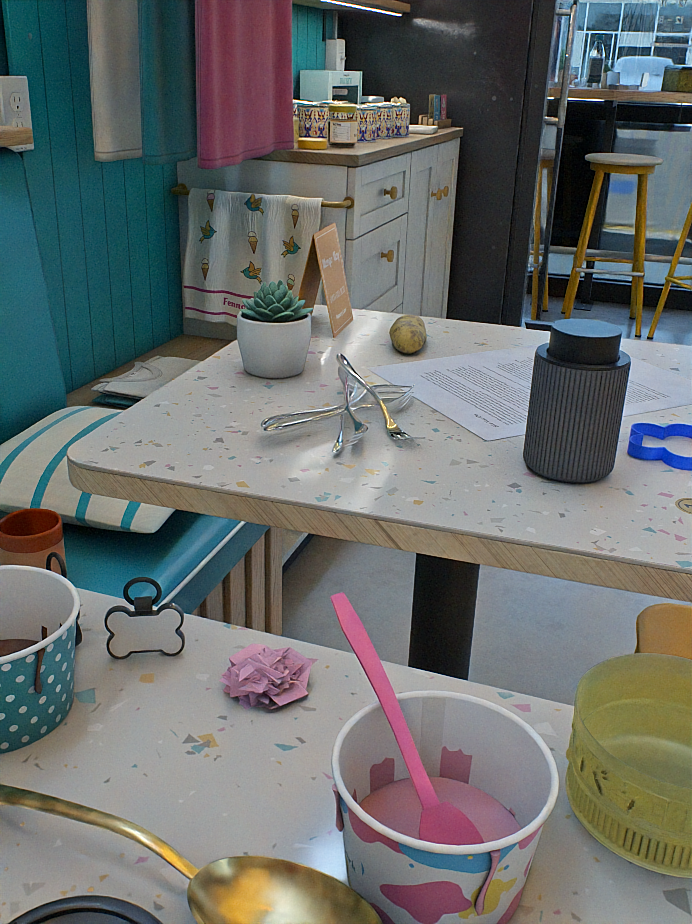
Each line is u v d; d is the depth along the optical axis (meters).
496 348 1.161
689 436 0.897
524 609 1.980
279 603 1.651
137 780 0.452
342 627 0.431
